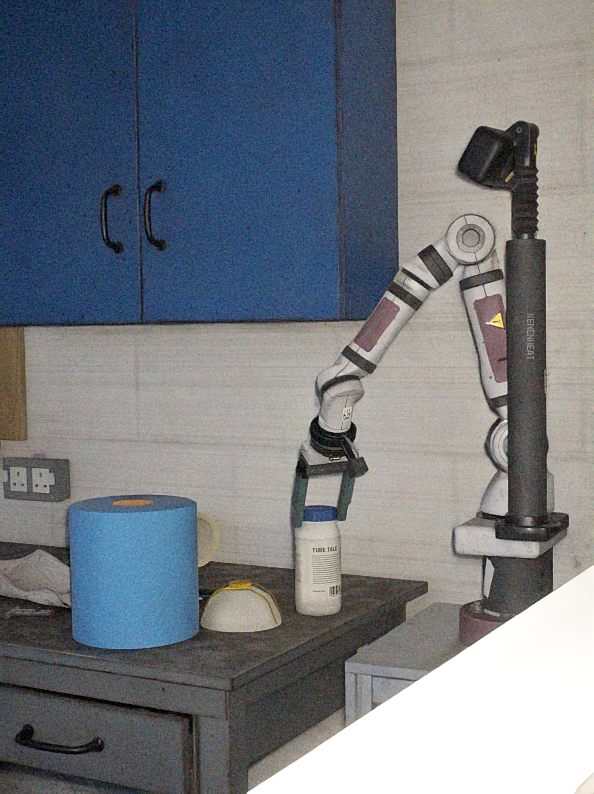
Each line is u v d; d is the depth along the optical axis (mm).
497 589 1746
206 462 2365
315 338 2234
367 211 2028
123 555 1716
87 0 2152
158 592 1731
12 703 1792
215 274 2056
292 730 1897
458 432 2109
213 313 2062
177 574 1750
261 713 1813
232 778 1642
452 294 2099
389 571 2188
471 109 2064
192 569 1783
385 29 2080
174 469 2402
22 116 2239
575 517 2017
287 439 2274
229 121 2026
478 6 2047
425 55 2098
